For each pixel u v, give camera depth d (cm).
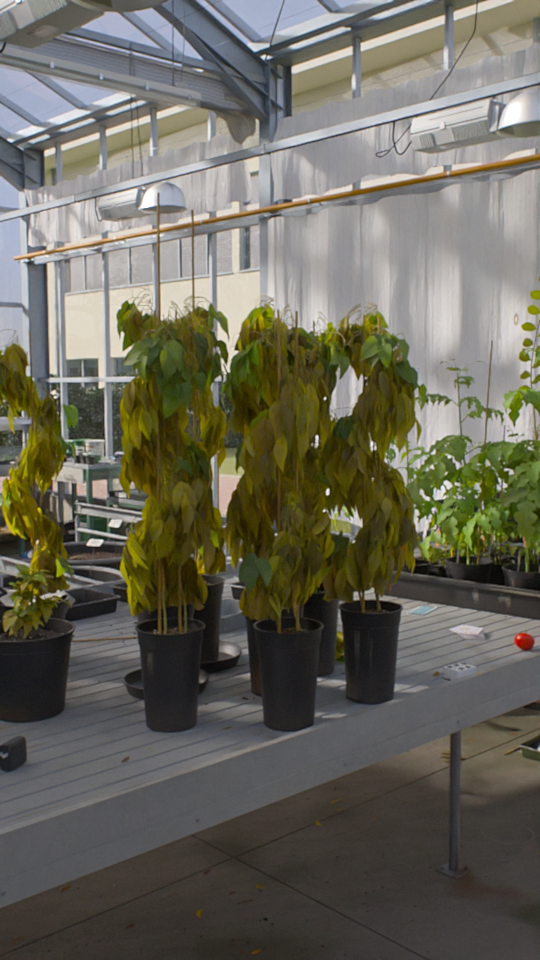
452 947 273.2
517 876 312.2
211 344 223.9
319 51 684.4
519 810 360.2
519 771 396.3
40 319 985.1
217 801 196.3
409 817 355.1
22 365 261.3
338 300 655.8
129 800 181.6
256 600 220.1
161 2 280.4
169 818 188.4
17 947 274.5
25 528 273.4
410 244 612.3
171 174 598.2
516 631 313.9
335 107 655.7
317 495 230.5
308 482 230.2
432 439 615.7
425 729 239.0
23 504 262.3
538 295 429.5
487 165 565.5
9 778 199.3
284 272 691.4
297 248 686.5
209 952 271.6
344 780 388.5
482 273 576.5
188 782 190.7
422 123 451.7
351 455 234.8
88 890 305.3
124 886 307.6
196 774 191.9
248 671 272.3
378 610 249.3
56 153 934.4
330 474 237.8
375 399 233.3
